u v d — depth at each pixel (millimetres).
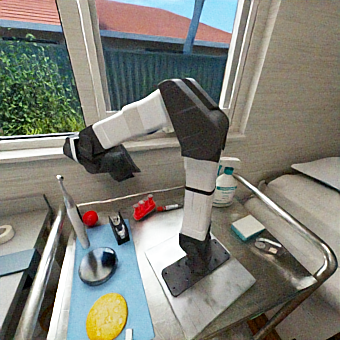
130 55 503
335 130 951
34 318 284
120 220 564
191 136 237
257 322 1027
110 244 511
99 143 342
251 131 751
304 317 807
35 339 715
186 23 507
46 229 603
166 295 393
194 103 214
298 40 600
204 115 215
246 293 411
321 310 726
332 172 767
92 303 381
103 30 455
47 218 583
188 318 357
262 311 399
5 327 338
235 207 675
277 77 650
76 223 433
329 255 413
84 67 476
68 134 571
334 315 680
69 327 345
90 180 621
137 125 291
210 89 638
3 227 500
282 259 491
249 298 402
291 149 911
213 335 359
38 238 507
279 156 909
